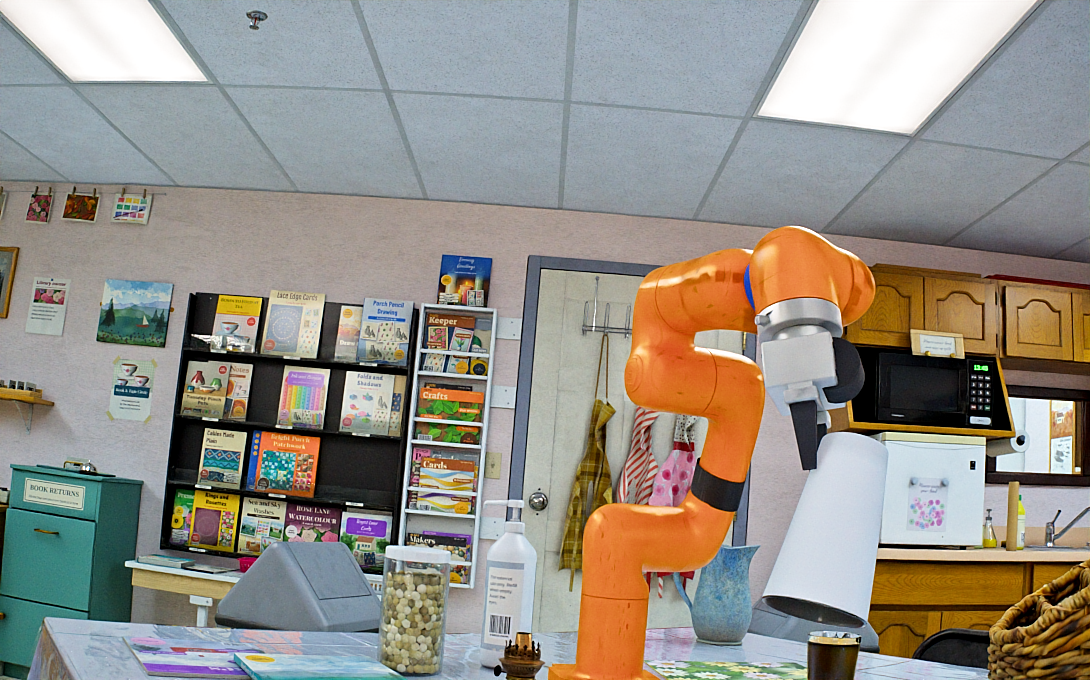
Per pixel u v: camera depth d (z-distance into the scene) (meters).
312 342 4.057
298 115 3.318
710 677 1.474
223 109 3.287
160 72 2.982
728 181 3.672
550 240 4.192
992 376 3.641
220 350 4.001
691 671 1.526
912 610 3.324
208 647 1.302
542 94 3.019
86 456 4.001
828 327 0.803
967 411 3.616
